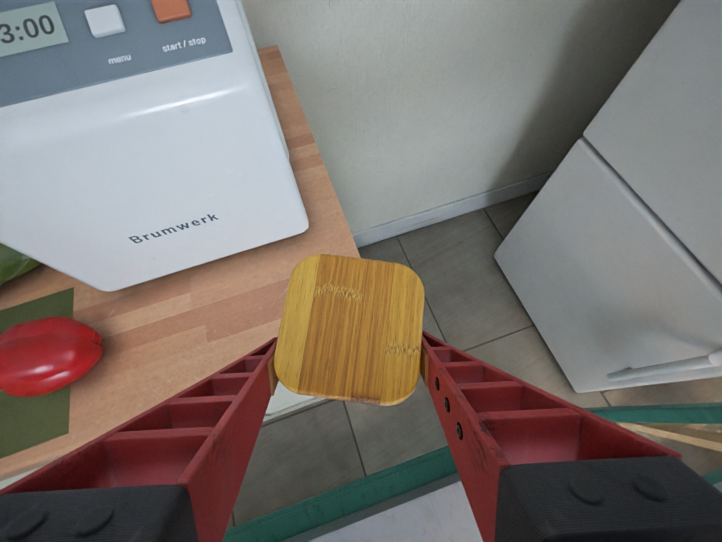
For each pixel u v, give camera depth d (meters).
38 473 0.058
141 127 0.226
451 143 1.065
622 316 0.833
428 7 0.668
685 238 0.634
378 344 0.109
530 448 0.071
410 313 0.112
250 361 0.109
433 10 0.677
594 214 0.817
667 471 0.053
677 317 0.698
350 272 0.116
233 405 0.079
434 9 0.676
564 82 0.994
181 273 0.407
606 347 0.918
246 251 0.418
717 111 0.529
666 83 0.584
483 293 1.338
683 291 0.669
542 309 1.149
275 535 0.836
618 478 0.052
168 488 0.053
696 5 0.513
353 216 1.246
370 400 0.104
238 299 0.389
